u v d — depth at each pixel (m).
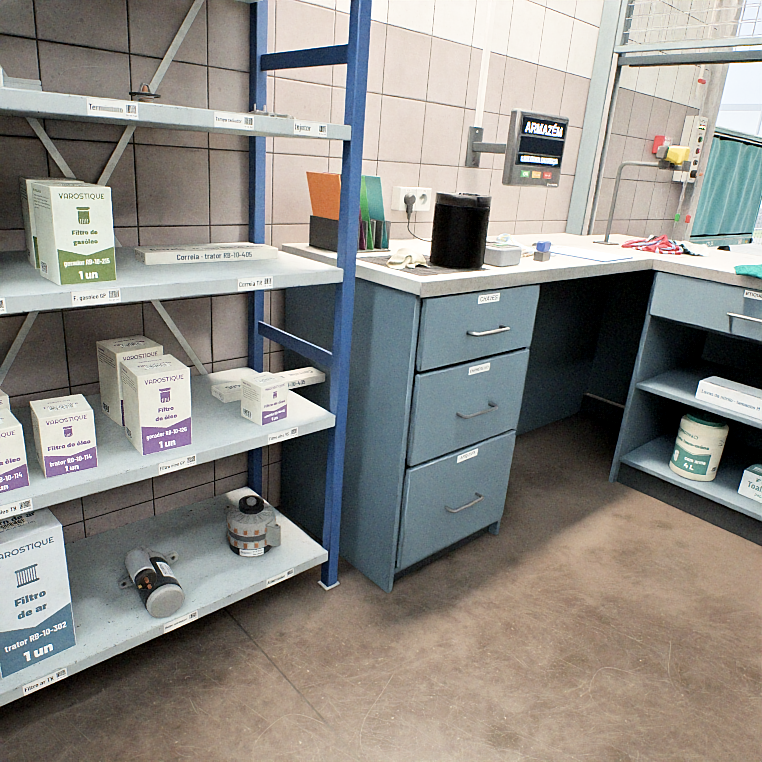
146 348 1.431
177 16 1.483
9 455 1.132
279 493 2.175
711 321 2.117
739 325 2.053
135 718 1.338
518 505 2.313
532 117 2.009
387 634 1.636
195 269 1.339
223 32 1.567
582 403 3.242
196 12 1.499
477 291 1.628
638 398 2.448
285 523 1.861
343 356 1.557
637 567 1.997
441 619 1.705
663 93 3.092
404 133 2.061
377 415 1.682
